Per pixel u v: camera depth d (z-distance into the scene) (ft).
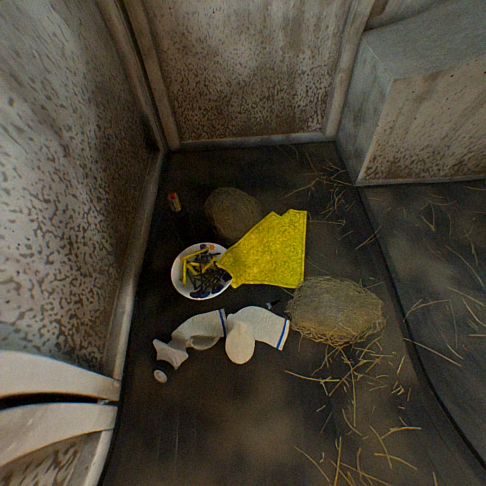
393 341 2.132
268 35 2.808
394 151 2.819
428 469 1.731
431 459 1.747
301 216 2.917
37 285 1.418
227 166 3.496
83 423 1.590
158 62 2.887
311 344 2.174
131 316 2.398
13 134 1.339
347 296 2.217
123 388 2.103
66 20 1.896
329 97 3.417
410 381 1.958
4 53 1.419
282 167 3.426
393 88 2.253
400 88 2.255
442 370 1.989
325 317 2.114
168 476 1.732
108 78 2.338
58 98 1.668
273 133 3.844
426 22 2.662
